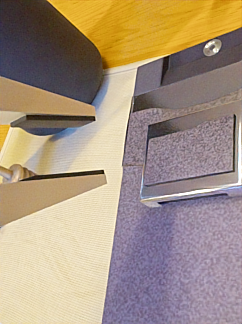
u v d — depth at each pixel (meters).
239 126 0.199
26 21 0.283
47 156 0.349
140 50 0.337
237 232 0.188
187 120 0.219
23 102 0.154
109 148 0.308
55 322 0.270
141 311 0.200
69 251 0.288
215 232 0.194
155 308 0.196
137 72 0.278
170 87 0.253
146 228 0.218
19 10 0.279
